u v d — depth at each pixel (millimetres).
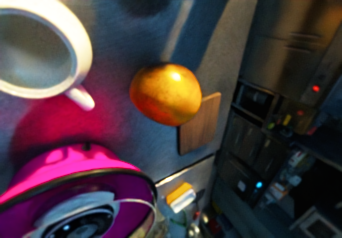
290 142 1524
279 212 2627
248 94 1888
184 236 1116
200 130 515
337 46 1052
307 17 1134
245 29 412
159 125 430
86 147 310
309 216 1788
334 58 1082
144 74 265
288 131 1594
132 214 378
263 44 1448
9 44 205
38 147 296
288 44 1281
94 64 273
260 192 2002
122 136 385
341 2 966
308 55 1192
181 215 871
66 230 241
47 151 299
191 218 989
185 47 348
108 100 320
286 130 1603
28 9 147
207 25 348
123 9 254
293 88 1343
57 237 239
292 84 1340
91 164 229
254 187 2064
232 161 2262
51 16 160
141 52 305
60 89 196
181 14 307
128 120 370
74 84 206
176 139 500
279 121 1505
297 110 1385
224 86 487
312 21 1117
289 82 1356
